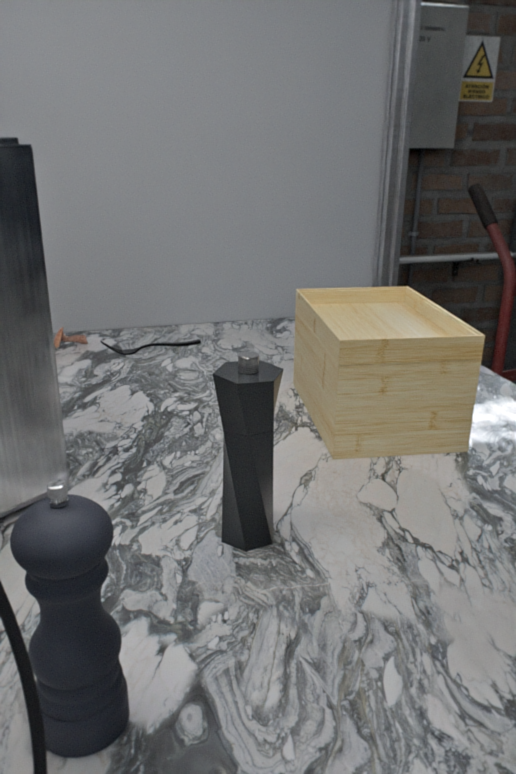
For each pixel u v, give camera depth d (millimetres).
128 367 1086
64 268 1225
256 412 567
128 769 406
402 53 1206
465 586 571
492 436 852
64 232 1202
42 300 626
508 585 573
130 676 475
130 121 1164
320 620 530
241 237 1292
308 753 418
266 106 1216
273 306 1363
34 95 1110
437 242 2905
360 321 889
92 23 1095
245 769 407
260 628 521
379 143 1297
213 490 719
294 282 1356
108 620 414
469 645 506
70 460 781
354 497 708
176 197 1232
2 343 605
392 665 486
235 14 1146
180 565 596
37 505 380
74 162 1164
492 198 2901
